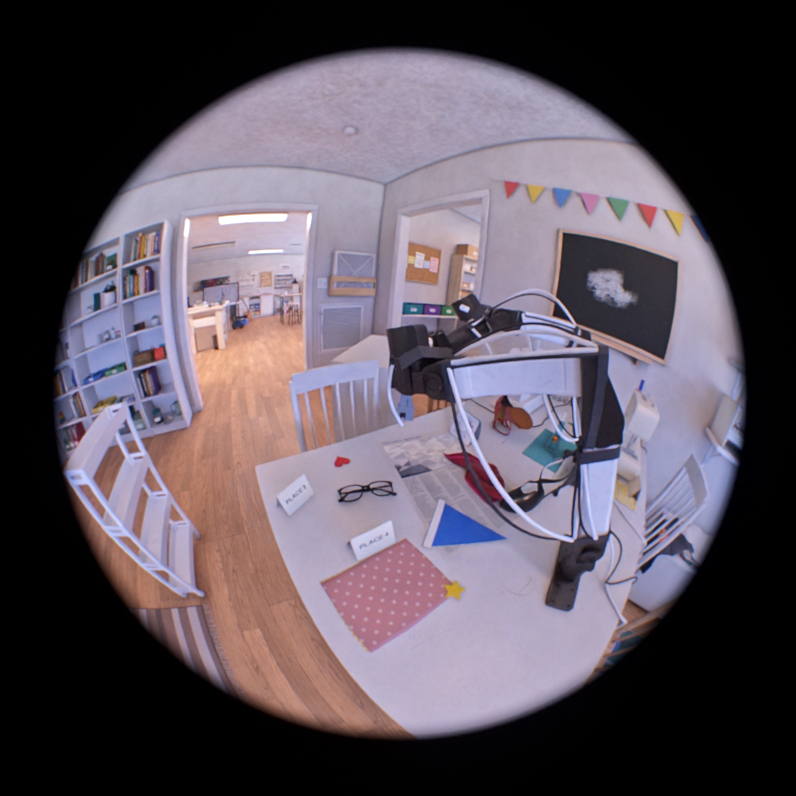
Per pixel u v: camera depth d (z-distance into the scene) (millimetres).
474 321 568
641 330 737
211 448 1493
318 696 279
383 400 1337
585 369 211
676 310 515
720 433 284
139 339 1204
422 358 389
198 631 339
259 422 1934
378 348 1597
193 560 675
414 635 236
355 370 961
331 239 2106
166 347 1288
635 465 508
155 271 1085
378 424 1104
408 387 407
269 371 3035
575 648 142
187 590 465
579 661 110
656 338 668
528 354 247
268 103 416
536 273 1198
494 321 521
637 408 509
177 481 1091
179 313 1451
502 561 369
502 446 741
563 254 995
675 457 610
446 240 2959
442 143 1105
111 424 347
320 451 650
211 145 597
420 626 252
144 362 1198
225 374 2823
